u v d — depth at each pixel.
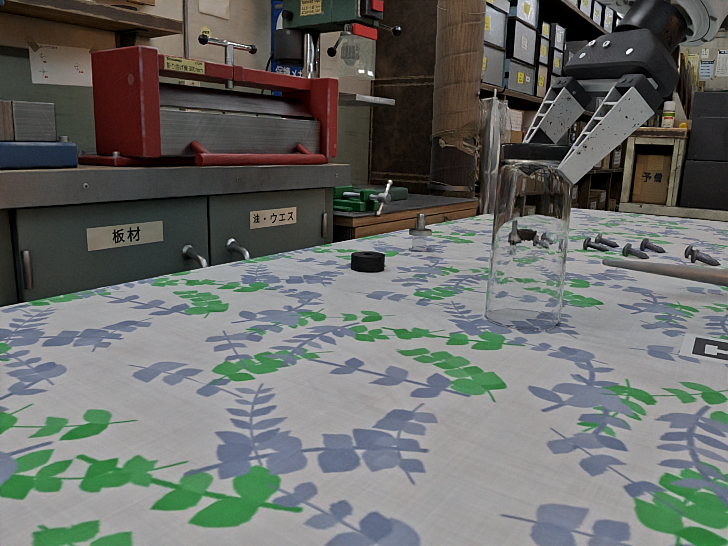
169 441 0.280
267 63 1.585
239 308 0.511
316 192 1.045
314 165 1.001
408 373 0.376
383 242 0.885
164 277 0.617
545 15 2.889
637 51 0.431
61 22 1.162
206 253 0.860
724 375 0.386
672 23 0.446
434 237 0.950
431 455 0.276
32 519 0.218
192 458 0.266
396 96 2.014
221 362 0.384
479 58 1.730
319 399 0.333
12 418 0.296
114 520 0.220
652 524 0.227
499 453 0.279
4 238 0.636
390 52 1.999
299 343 0.426
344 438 0.290
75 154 0.673
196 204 0.831
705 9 0.438
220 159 0.791
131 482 0.245
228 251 0.895
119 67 0.727
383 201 1.182
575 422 0.313
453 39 1.692
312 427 0.300
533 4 2.374
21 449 0.267
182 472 0.254
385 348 0.421
